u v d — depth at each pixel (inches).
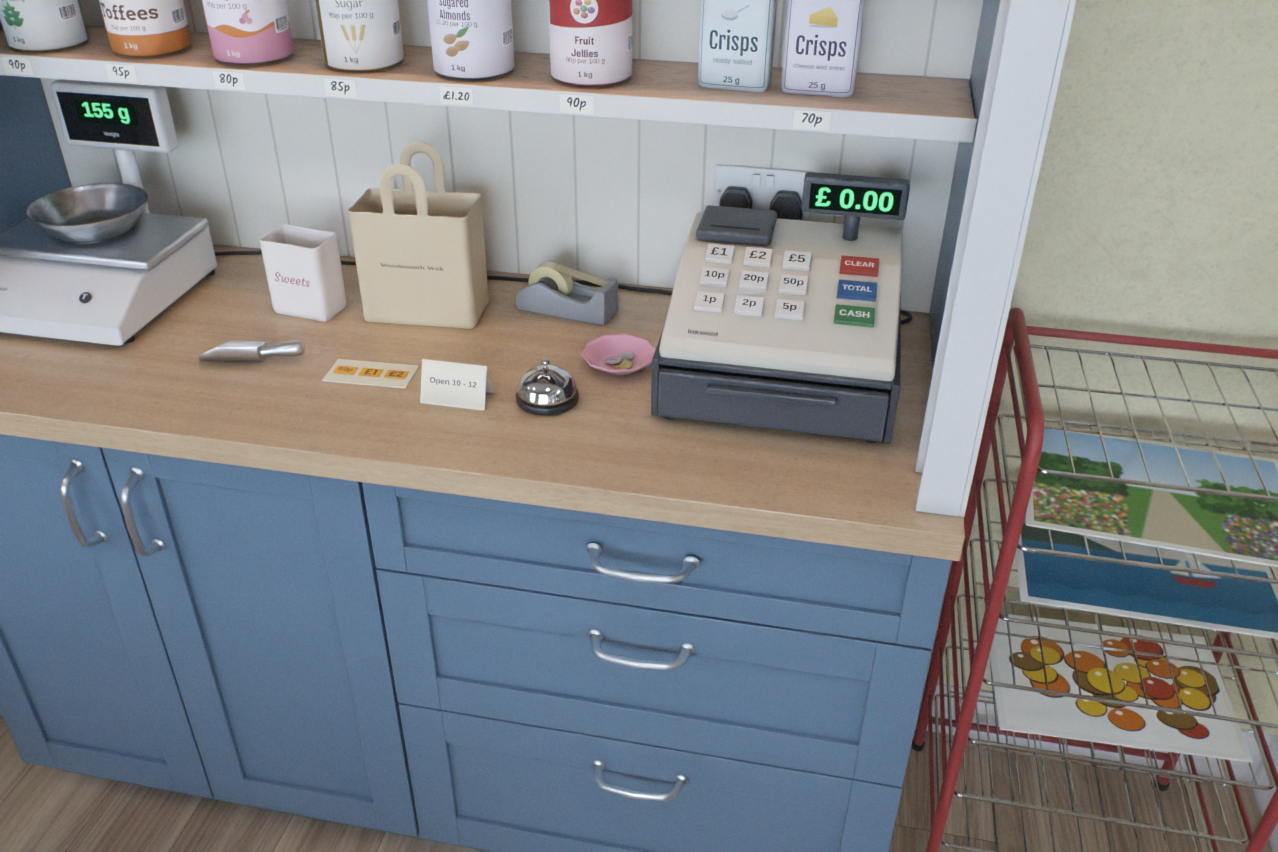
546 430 55.55
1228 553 55.75
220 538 61.34
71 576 65.83
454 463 53.11
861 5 53.34
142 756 74.73
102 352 62.03
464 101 57.15
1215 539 56.66
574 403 57.16
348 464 53.81
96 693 71.84
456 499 55.72
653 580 53.61
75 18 62.44
